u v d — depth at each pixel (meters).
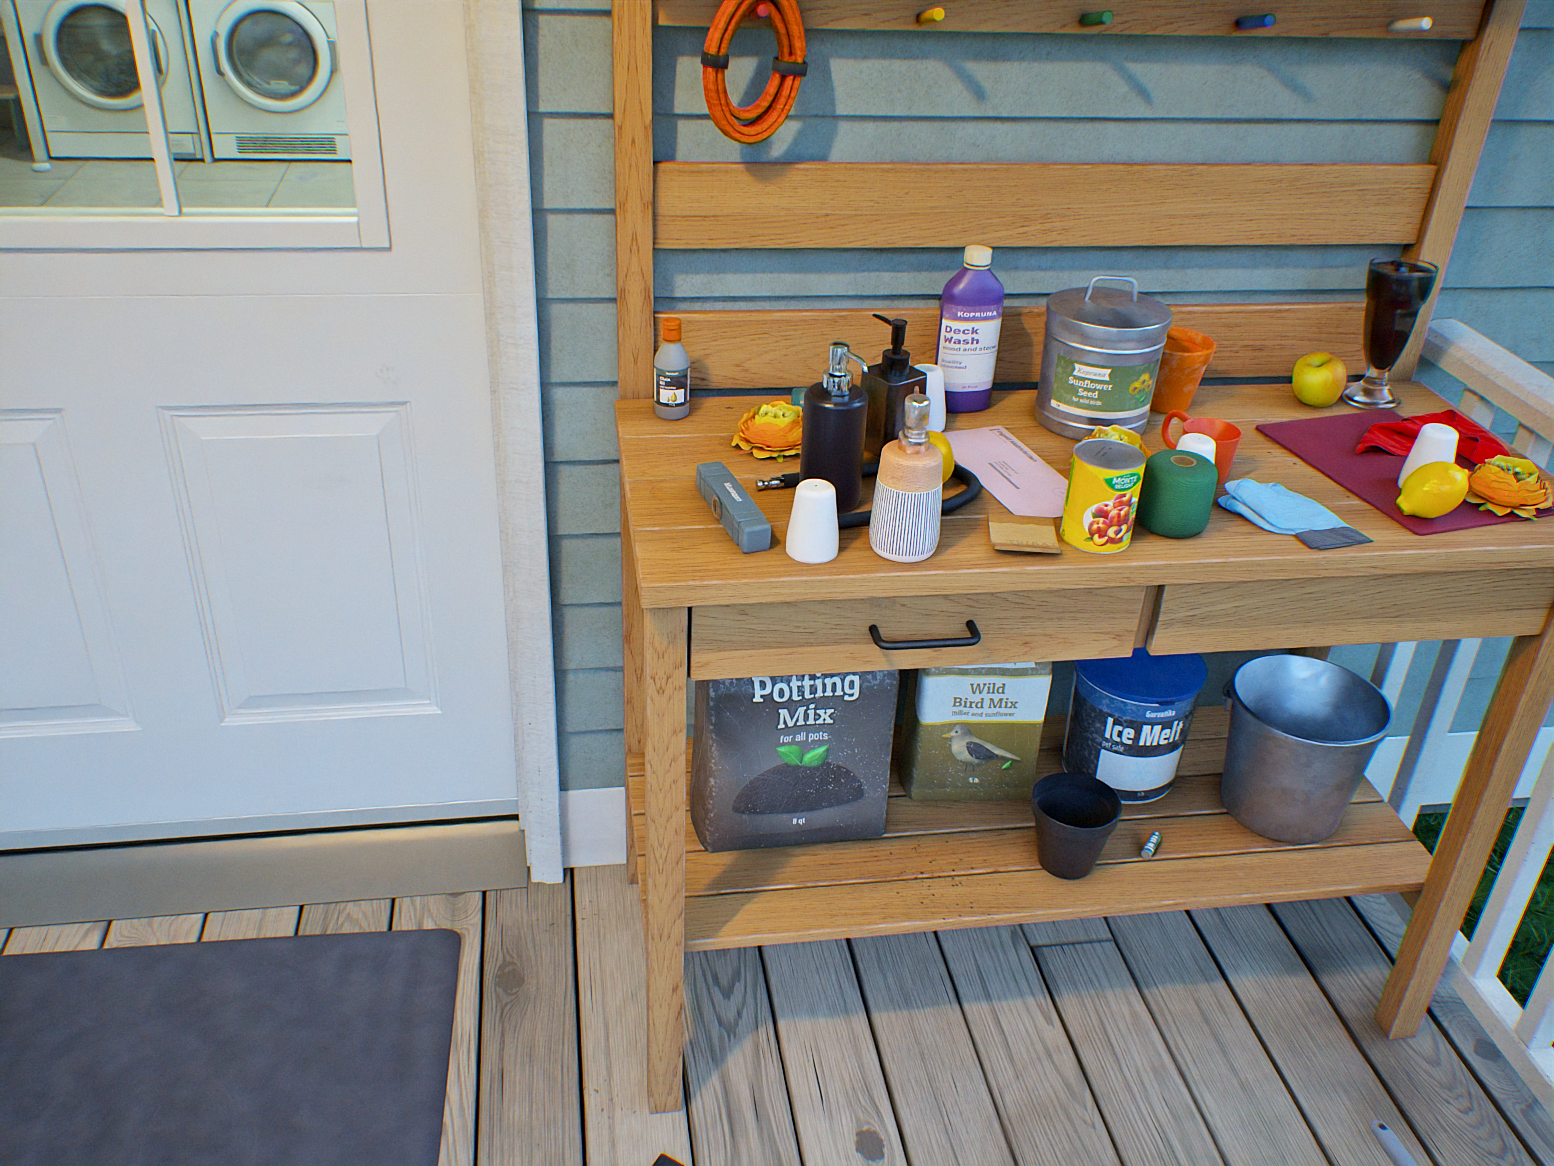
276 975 2.032
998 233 1.781
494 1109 1.860
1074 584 1.482
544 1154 1.804
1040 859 1.915
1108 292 1.742
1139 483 1.469
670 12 1.583
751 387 1.837
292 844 2.274
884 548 1.453
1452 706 2.023
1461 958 1.998
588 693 2.101
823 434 1.491
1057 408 1.743
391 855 2.263
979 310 1.730
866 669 1.542
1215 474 1.504
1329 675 2.037
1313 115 1.804
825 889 1.864
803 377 1.842
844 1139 1.843
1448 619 1.642
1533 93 1.839
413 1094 1.867
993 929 2.188
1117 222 1.798
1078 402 1.719
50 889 2.167
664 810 1.593
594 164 1.697
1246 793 1.982
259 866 2.229
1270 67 1.768
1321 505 1.605
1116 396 1.706
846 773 1.890
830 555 1.452
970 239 1.779
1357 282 1.940
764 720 1.815
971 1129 1.865
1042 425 1.777
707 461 1.648
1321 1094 1.941
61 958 2.044
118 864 2.218
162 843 2.261
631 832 2.180
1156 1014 2.053
